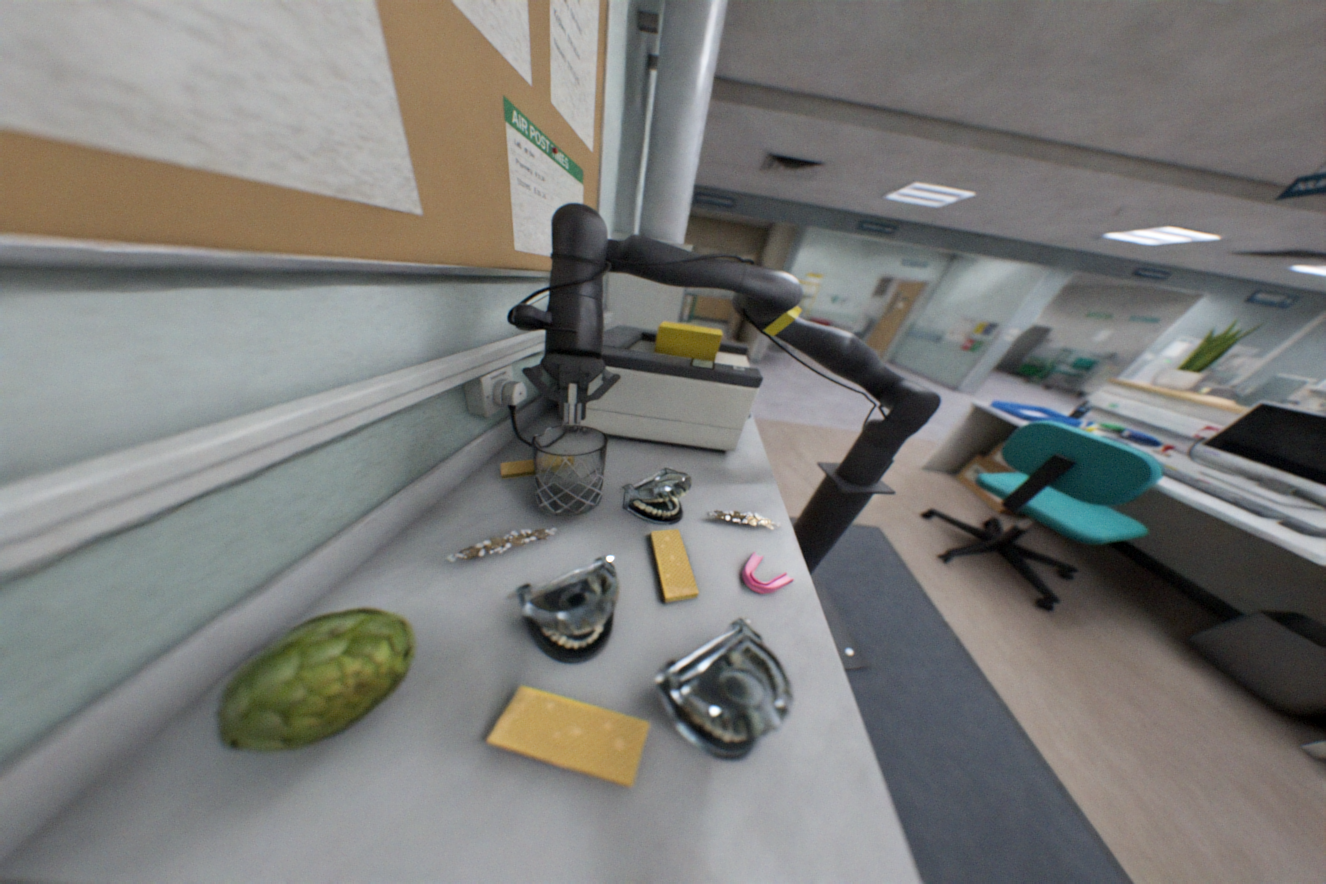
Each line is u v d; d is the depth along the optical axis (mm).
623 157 935
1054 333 7717
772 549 463
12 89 132
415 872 188
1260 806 864
